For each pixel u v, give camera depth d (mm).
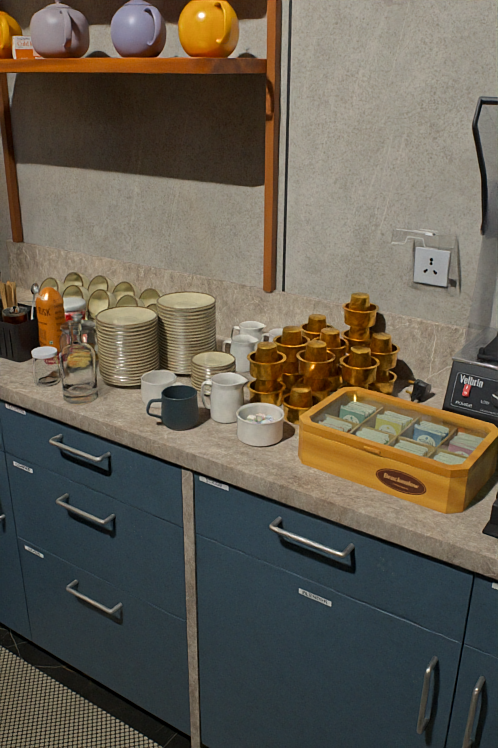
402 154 1733
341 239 1895
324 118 1814
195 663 1786
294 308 2017
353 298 1821
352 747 1575
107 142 2232
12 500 2021
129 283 2222
